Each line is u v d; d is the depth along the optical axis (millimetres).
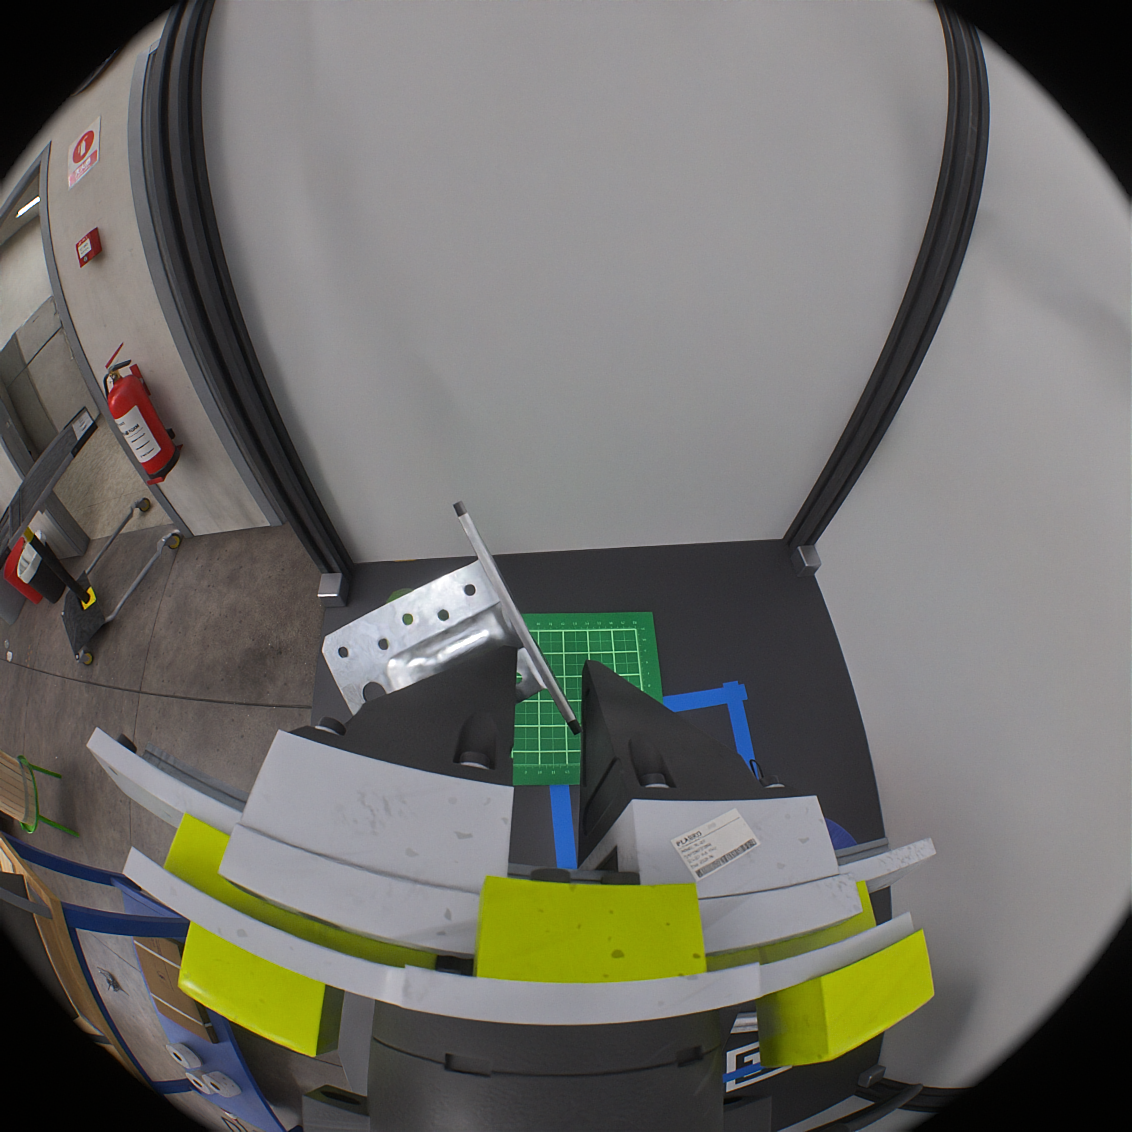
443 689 100
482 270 265
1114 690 93
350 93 134
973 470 257
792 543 534
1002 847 165
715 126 176
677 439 411
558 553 539
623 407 377
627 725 101
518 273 270
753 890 57
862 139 156
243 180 161
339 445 375
